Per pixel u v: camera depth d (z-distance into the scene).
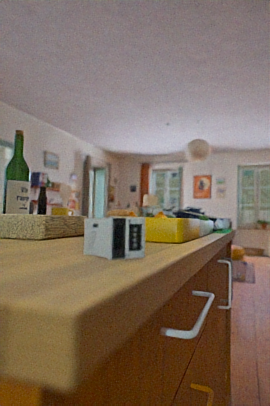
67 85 4.573
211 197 8.798
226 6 2.831
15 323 0.156
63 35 3.326
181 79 4.275
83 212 7.821
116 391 0.235
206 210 8.826
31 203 1.242
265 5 2.834
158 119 5.991
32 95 4.992
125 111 5.597
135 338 0.273
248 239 8.376
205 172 8.904
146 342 0.302
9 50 3.673
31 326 0.152
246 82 4.321
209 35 3.252
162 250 0.432
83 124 6.455
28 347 0.152
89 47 3.539
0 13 3.065
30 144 5.991
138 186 9.633
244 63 3.806
